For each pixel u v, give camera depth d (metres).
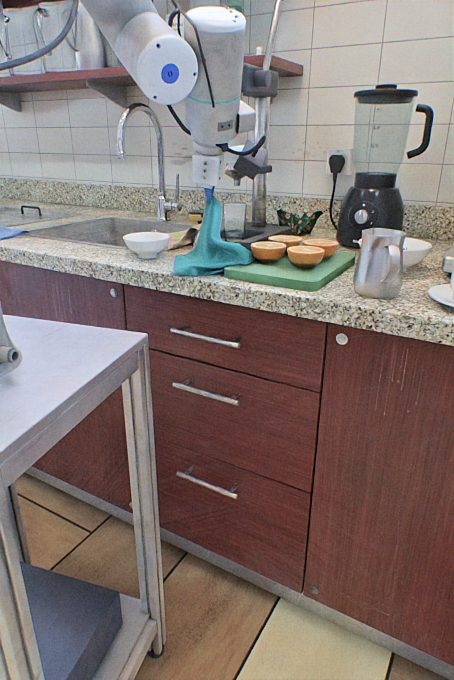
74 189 1.991
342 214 1.236
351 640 1.200
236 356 1.028
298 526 1.099
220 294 0.941
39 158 2.051
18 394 0.657
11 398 0.646
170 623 1.239
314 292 0.878
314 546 1.094
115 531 1.528
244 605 1.288
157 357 1.148
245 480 1.135
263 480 1.106
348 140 1.402
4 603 0.577
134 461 0.937
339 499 1.015
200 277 0.969
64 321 1.279
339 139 1.413
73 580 1.063
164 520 1.345
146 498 0.964
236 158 0.909
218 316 1.017
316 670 1.131
